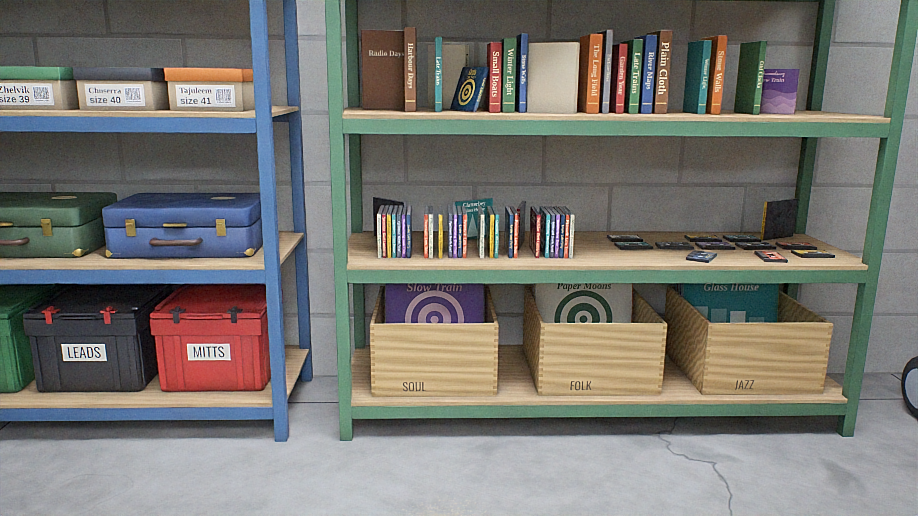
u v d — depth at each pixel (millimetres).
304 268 2350
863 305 2006
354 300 2383
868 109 2325
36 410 1996
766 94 2057
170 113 1815
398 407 2032
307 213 2345
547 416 2055
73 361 2045
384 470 1903
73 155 2273
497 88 1943
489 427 2142
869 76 2300
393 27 2213
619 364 2061
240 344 2045
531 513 1722
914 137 2354
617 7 2221
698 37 2251
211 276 1920
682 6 2228
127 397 2042
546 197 2360
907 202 2407
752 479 1878
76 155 2274
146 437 2063
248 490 1805
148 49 2204
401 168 2319
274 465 1922
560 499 1780
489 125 1848
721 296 2324
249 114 1822
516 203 2361
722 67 1954
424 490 1813
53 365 2040
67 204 1992
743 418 2215
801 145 2339
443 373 2049
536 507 1746
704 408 2066
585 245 2184
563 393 2078
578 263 1972
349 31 2174
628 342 2046
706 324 2059
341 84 1812
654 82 1976
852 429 2100
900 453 2016
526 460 1960
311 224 2354
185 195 2158
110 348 2034
